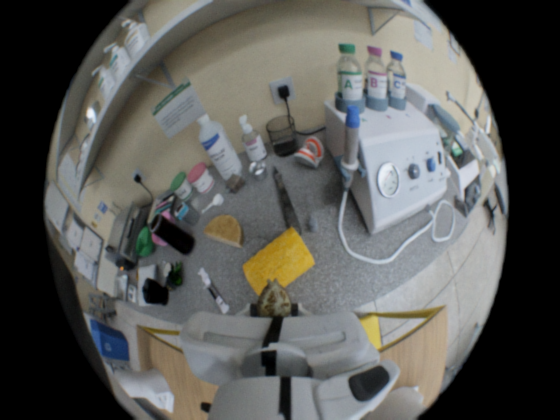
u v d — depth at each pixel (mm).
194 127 493
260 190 469
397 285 228
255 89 438
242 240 384
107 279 793
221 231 395
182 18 101
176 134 489
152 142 472
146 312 345
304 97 481
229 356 80
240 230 387
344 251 310
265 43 316
